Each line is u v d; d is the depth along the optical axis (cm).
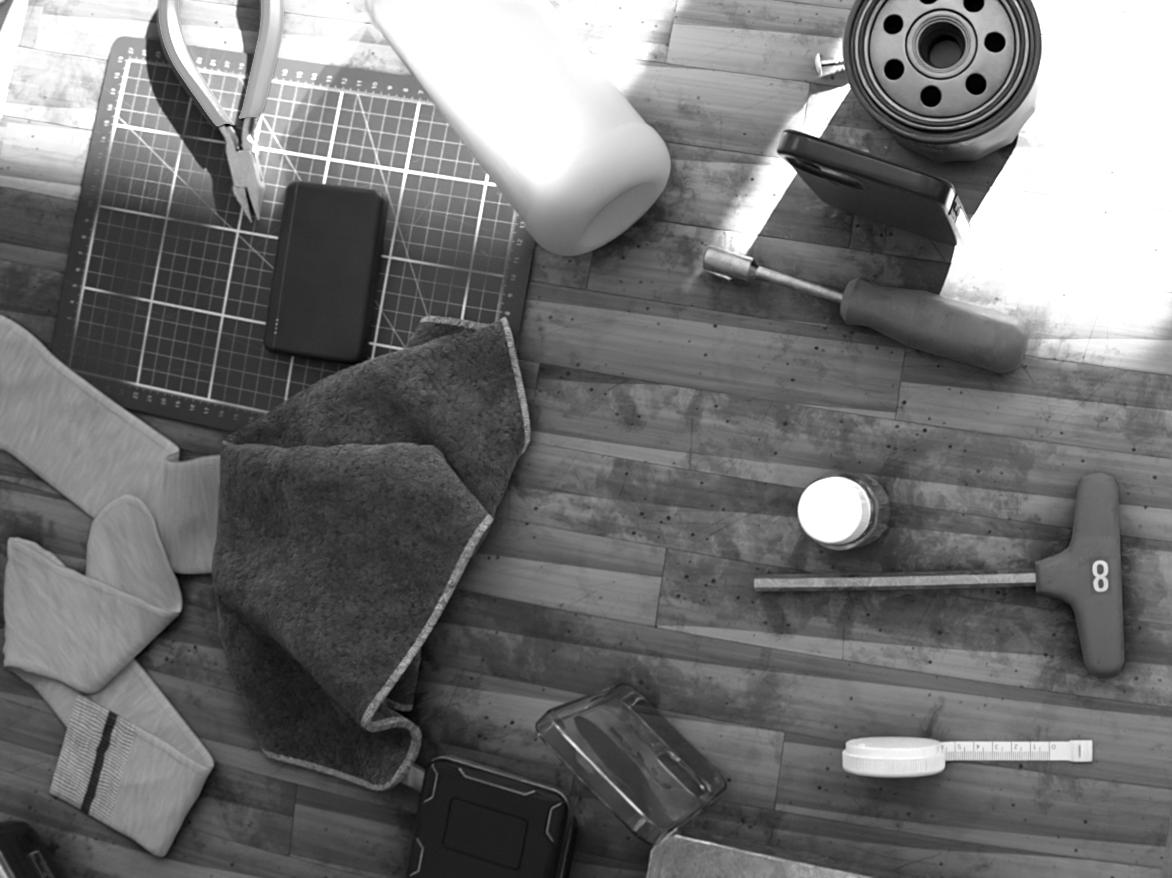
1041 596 96.2
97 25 103.7
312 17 103.5
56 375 98.8
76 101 102.7
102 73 103.1
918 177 83.9
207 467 97.6
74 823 93.8
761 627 96.1
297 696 94.7
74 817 93.9
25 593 95.8
